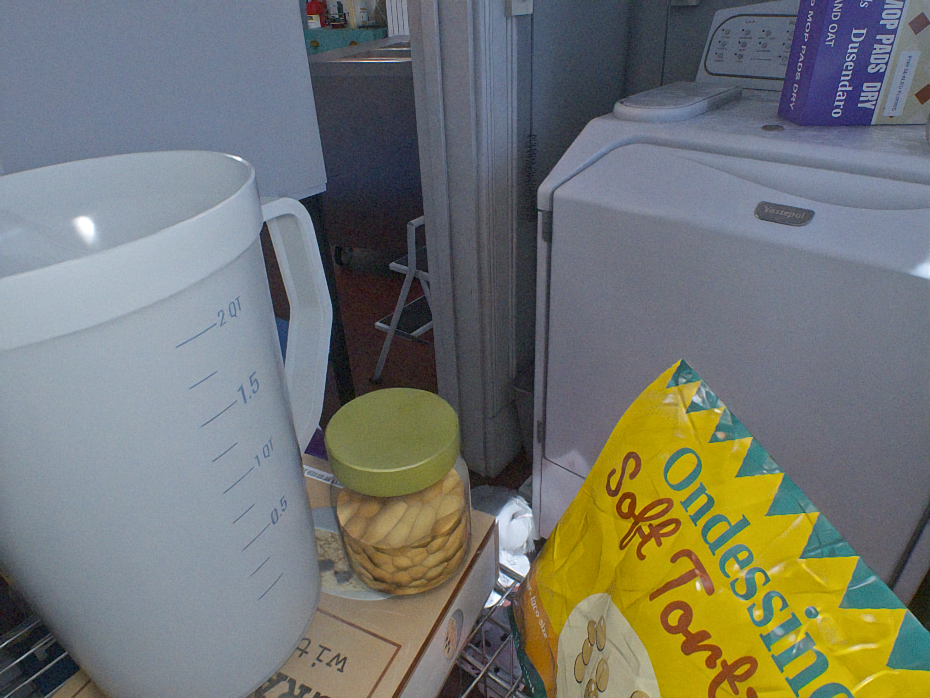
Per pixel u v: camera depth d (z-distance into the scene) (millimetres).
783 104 1001
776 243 779
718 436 289
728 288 848
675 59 1531
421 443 322
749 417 911
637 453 321
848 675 193
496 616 1106
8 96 986
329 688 311
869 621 204
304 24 8933
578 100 1464
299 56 1389
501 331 1468
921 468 774
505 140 1249
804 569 228
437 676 357
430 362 2158
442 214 1307
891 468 800
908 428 764
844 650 199
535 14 1229
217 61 1243
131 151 1164
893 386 756
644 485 306
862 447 814
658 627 258
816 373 815
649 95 1109
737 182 856
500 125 1222
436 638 343
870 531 857
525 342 1615
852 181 791
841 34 873
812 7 897
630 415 339
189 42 1188
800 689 201
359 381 2074
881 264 709
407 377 2083
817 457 864
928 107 918
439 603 351
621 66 1587
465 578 368
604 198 927
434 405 349
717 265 844
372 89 2302
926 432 752
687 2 1427
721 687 229
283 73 1370
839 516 879
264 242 3232
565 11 1310
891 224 731
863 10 855
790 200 805
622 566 300
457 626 373
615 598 291
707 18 1446
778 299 807
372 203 2554
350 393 1902
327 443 324
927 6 847
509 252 1386
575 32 1366
